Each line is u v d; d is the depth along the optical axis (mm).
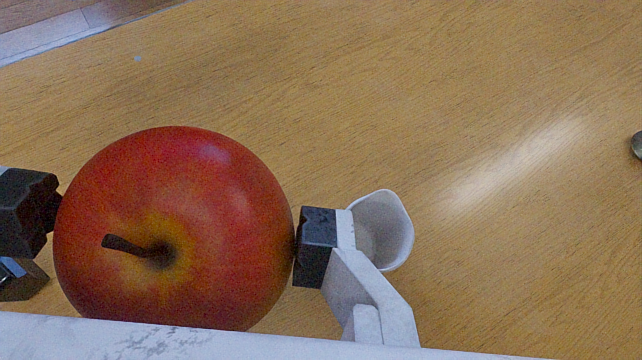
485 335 455
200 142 101
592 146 548
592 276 496
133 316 94
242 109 483
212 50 498
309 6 538
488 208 499
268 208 103
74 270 94
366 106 510
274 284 104
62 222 96
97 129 449
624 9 628
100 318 96
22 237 96
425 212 484
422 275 462
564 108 558
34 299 395
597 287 493
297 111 493
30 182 98
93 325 64
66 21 1241
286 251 107
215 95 482
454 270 470
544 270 488
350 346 69
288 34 521
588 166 539
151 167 94
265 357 64
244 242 96
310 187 470
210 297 95
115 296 93
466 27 570
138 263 95
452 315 455
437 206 489
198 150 99
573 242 504
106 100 460
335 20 538
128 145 99
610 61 595
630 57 603
